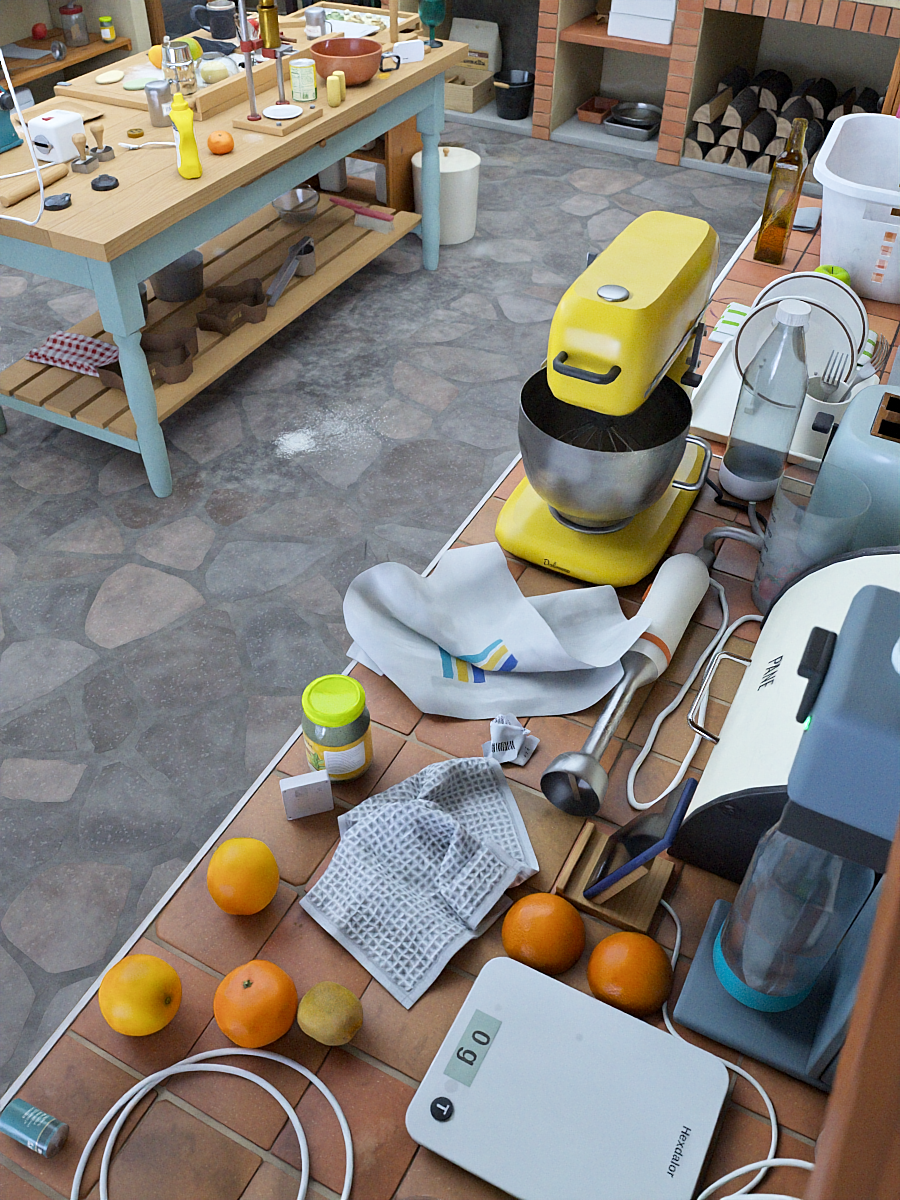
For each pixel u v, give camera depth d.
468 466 2.923
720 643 1.143
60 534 2.689
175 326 3.112
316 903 0.901
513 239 4.042
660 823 0.822
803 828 0.630
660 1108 0.765
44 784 2.101
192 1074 0.798
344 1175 0.745
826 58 5.207
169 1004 0.795
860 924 0.788
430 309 3.608
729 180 4.539
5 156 2.555
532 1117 0.760
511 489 1.355
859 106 4.456
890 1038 0.264
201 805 2.072
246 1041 0.788
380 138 3.929
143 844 2.000
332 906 0.895
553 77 4.658
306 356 3.361
